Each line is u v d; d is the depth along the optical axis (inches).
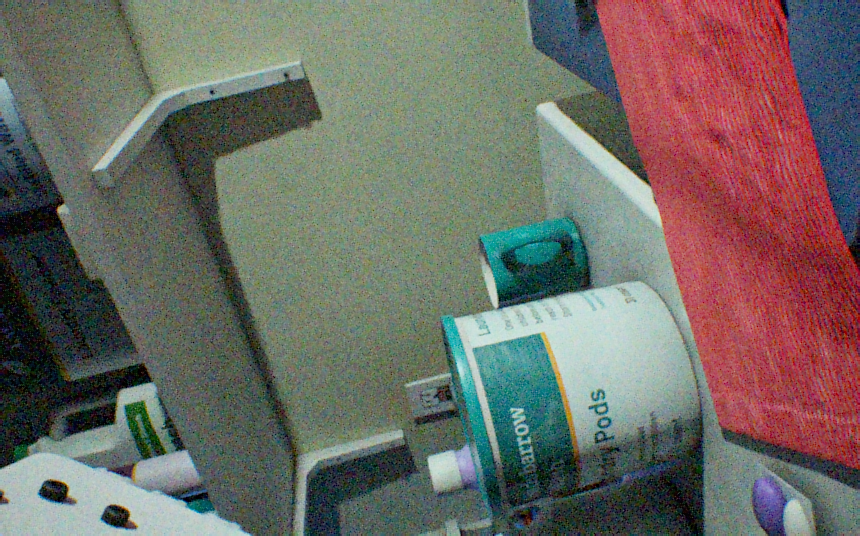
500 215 38.15
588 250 26.25
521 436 18.35
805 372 13.08
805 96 11.09
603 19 18.48
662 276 19.43
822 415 12.82
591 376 18.61
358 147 35.11
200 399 28.66
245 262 37.16
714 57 13.33
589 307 19.97
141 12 30.71
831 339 12.07
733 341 15.74
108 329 31.23
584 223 25.92
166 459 29.86
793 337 13.23
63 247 29.25
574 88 35.37
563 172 27.14
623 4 16.97
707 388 18.16
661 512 22.02
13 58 20.11
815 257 11.71
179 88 32.14
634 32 16.71
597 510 22.48
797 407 13.65
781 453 15.02
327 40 32.46
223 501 29.28
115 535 6.01
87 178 22.73
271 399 41.41
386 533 48.51
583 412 18.47
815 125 11.02
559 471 18.87
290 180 35.39
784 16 11.39
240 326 38.17
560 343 19.07
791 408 13.90
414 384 42.48
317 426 43.13
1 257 29.06
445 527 49.13
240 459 32.24
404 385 42.65
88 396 33.54
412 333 40.94
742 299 14.88
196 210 34.90
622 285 21.03
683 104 15.05
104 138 25.02
